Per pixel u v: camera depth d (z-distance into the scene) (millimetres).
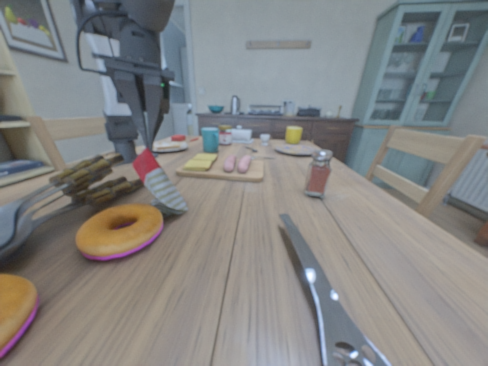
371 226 312
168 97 306
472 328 170
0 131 1380
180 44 4205
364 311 180
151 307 177
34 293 168
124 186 379
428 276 222
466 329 169
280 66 2230
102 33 439
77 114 1951
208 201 376
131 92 231
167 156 698
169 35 3703
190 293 191
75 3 384
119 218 274
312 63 2183
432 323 173
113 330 159
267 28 2101
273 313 175
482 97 1771
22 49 1476
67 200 364
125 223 283
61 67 1778
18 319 147
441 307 187
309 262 202
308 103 2355
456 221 1655
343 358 142
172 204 295
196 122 2605
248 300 186
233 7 2064
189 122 3784
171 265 224
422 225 320
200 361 142
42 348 148
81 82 1975
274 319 170
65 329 160
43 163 1452
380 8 1935
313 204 378
